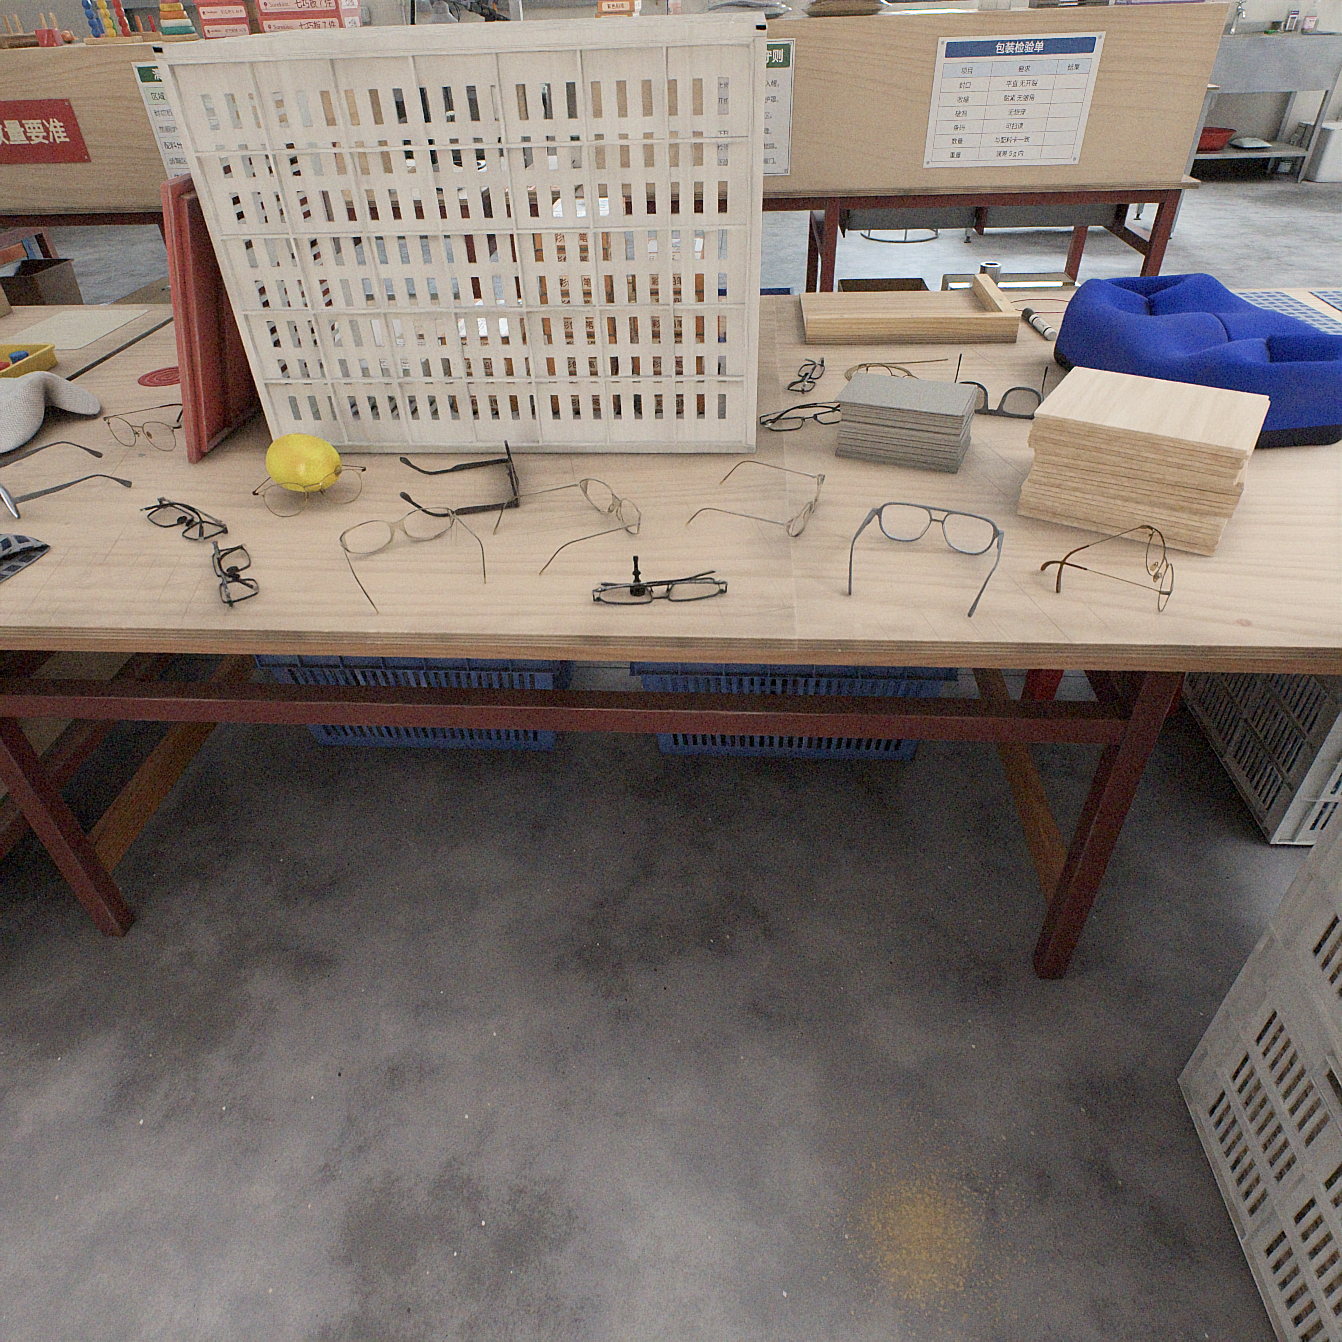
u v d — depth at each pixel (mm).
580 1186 1205
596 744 1906
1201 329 1246
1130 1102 1269
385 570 1023
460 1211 1185
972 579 967
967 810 1721
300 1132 1274
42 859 1700
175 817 1776
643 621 924
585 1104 1293
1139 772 1157
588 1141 1251
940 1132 1245
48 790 1372
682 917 1546
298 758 1902
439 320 1785
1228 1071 1167
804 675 1674
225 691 1218
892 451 1189
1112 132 2466
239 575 1012
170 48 1010
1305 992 999
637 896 1584
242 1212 1193
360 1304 1104
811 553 1022
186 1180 1228
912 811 1723
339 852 1689
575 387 1208
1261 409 990
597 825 1722
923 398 1168
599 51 981
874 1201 1178
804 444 1261
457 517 1056
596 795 1786
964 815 1711
